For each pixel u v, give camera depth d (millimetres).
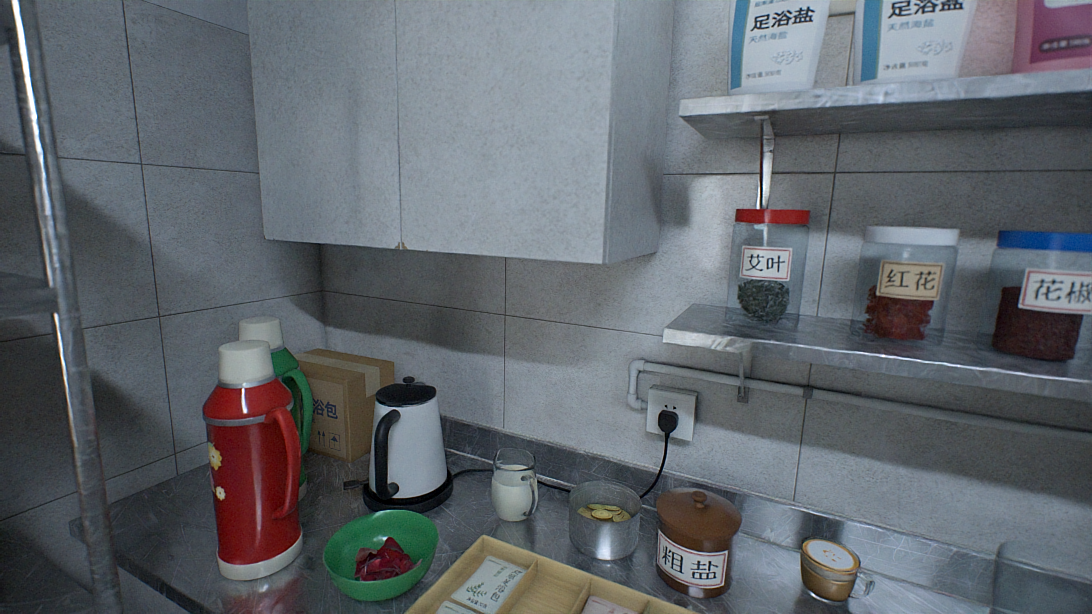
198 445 1110
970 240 724
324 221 893
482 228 744
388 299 1258
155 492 1012
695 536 746
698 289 909
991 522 763
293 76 874
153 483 1036
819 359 630
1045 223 685
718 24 830
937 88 539
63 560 915
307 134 880
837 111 608
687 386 945
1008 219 702
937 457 782
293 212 927
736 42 709
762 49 682
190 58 1017
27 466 858
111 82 906
